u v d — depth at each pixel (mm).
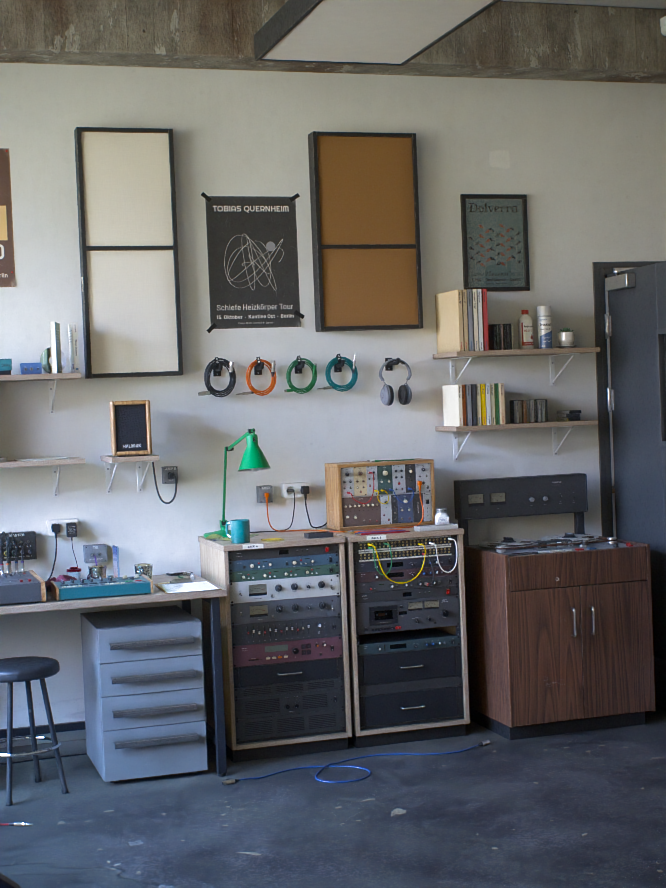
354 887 4423
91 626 5862
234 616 6001
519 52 6600
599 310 7010
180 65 6316
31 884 4572
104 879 4592
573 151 6967
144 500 6362
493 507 6688
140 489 6348
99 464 6300
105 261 6223
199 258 6419
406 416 6729
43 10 5949
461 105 6787
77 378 6103
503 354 6546
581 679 6248
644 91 7078
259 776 5784
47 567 6239
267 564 6040
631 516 6861
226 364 6411
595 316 7004
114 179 6226
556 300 6953
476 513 6662
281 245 6532
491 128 6835
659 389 6508
